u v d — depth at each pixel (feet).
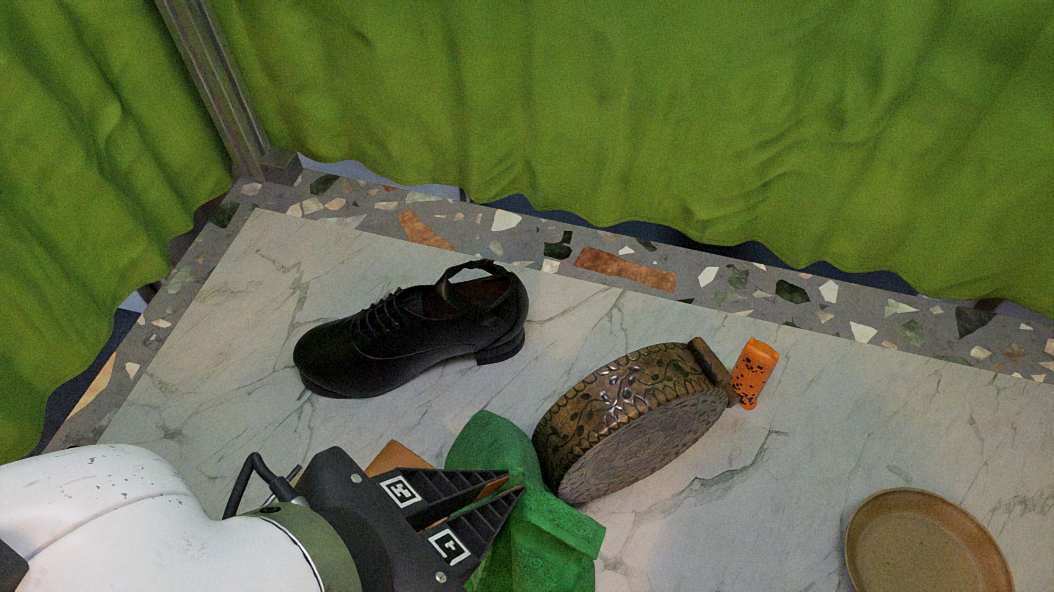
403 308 2.294
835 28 2.076
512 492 1.452
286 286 2.800
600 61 2.330
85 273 2.560
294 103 2.938
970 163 2.309
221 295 2.779
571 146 2.707
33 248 2.269
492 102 2.618
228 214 3.031
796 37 2.081
